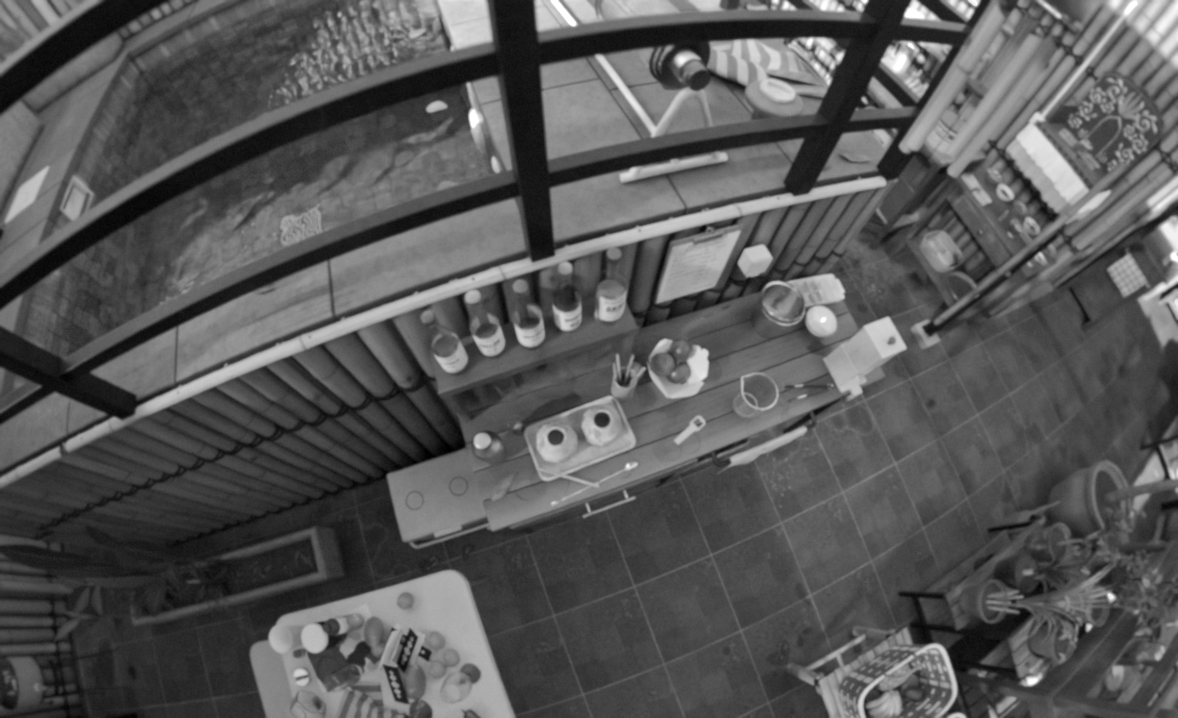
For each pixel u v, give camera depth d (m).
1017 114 1.736
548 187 0.851
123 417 0.900
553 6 1.528
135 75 1.864
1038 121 1.455
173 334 0.997
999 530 2.001
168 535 1.809
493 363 1.185
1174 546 1.191
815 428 2.318
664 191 1.145
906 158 1.118
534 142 0.736
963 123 1.857
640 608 2.009
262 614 1.935
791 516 2.156
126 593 1.593
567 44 0.588
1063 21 1.206
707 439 1.426
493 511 1.343
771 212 1.197
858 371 1.363
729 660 1.915
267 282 0.786
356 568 2.047
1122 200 1.341
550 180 0.848
